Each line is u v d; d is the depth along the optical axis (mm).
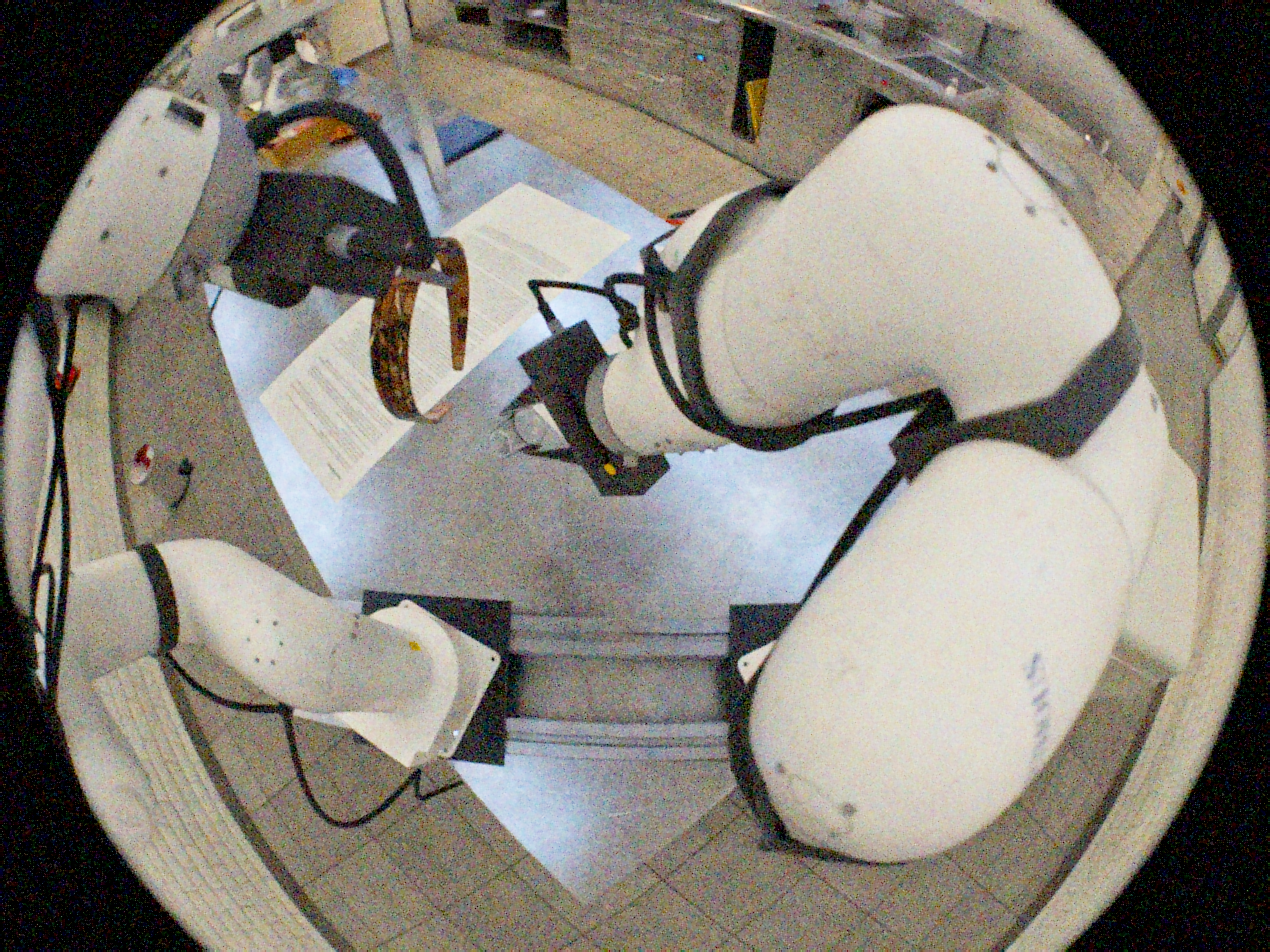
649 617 587
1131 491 86
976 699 75
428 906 1101
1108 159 1131
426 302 767
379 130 117
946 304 110
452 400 695
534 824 493
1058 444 92
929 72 1529
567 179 887
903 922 1049
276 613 264
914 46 1449
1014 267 94
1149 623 568
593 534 624
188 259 120
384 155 121
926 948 982
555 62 2540
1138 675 637
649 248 283
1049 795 1166
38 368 62
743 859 1190
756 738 131
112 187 63
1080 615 76
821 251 132
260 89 766
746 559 612
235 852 928
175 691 1239
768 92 1792
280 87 585
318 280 153
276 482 648
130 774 105
